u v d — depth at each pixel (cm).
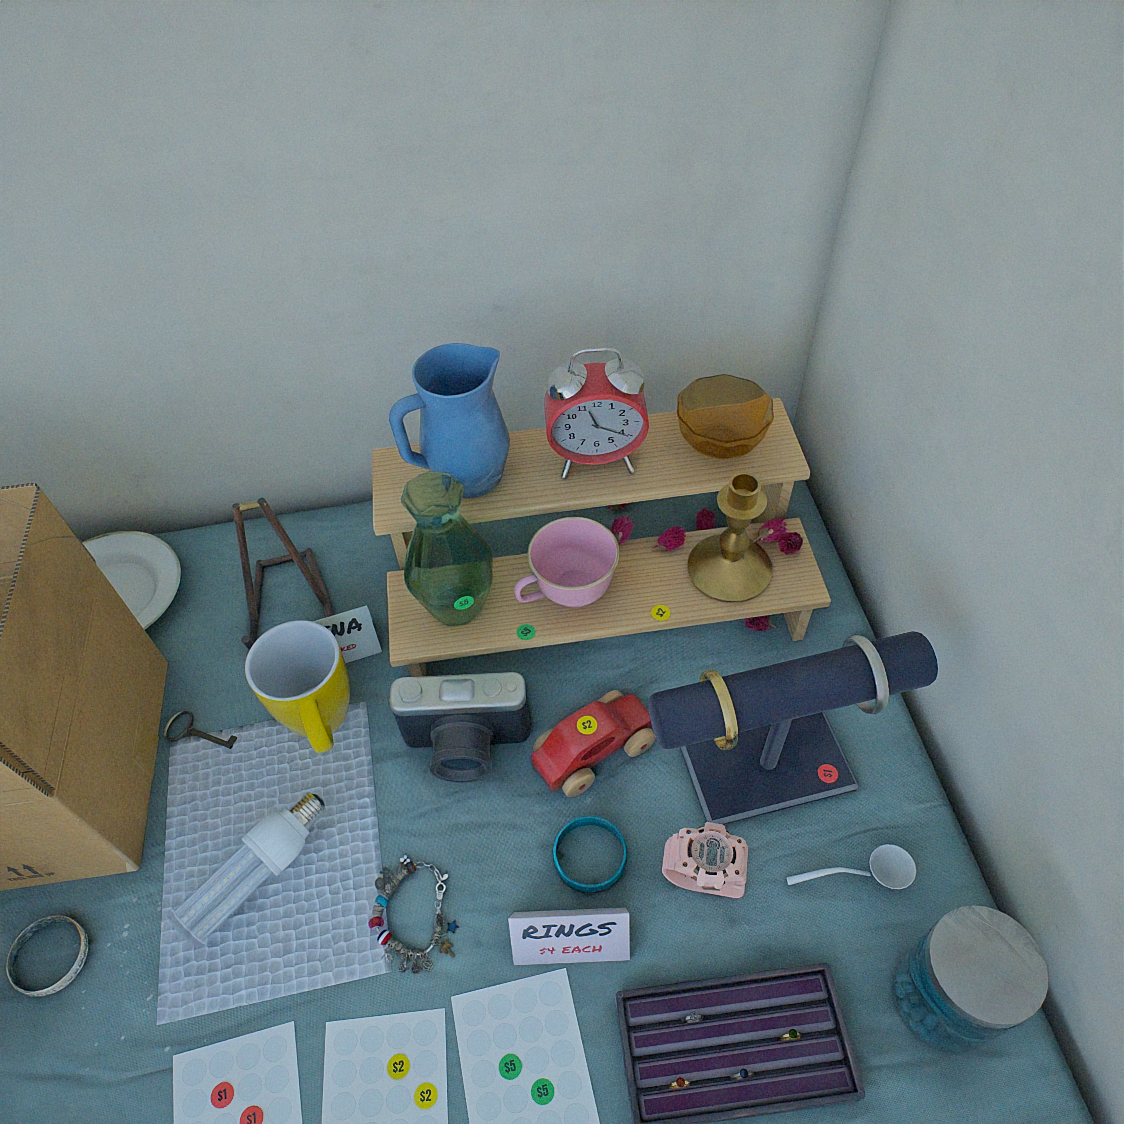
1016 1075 73.7
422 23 73.5
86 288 86.6
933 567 86.7
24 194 78.8
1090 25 55.8
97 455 102.7
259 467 108.2
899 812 86.9
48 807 74.0
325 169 81.5
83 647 80.8
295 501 113.7
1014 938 68.6
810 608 92.8
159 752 93.7
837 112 85.5
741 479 85.9
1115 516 60.7
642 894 83.3
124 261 85.1
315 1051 76.8
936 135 74.4
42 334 89.6
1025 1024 75.8
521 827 87.5
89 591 83.3
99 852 82.1
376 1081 75.2
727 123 84.5
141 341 92.1
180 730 95.1
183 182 80.3
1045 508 68.1
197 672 99.2
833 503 108.8
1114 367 58.5
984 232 70.1
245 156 79.5
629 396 86.0
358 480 112.7
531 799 89.1
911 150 78.6
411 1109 73.9
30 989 80.6
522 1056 75.8
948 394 79.0
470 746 86.0
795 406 115.5
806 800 86.9
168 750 93.8
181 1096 75.1
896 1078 73.9
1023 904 80.3
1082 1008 73.8
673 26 77.0
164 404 98.7
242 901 83.2
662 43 77.9
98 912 84.4
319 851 86.9
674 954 80.2
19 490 76.9
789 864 84.4
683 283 97.8
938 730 91.2
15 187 78.2
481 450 87.0
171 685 98.4
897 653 76.6
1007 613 75.4
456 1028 77.3
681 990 77.1
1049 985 78.2
